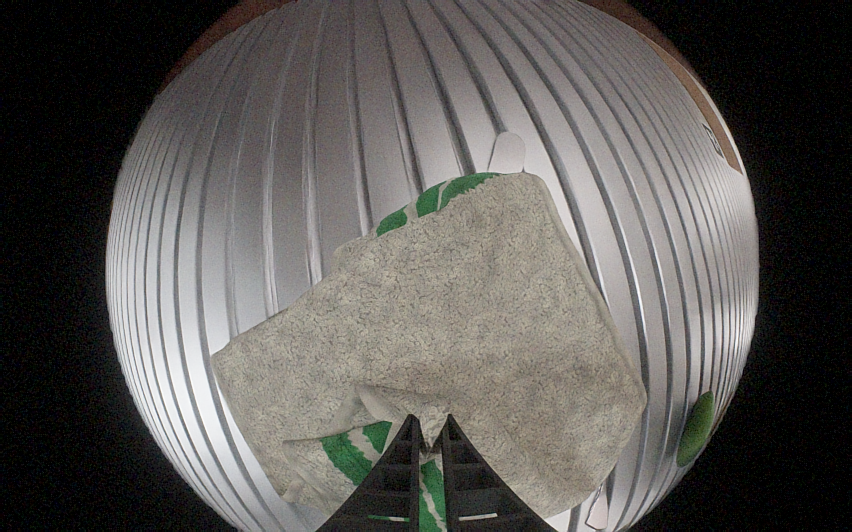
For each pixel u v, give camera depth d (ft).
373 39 0.757
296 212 0.609
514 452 0.385
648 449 0.508
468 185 0.527
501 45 0.775
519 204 0.571
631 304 0.599
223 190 0.616
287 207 0.611
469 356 0.528
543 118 0.700
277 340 0.495
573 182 0.659
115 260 0.533
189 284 0.557
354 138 0.700
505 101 0.705
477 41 0.772
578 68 0.782
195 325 0.537
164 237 0.578
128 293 0.521
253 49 0.823
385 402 0.369
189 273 0.563
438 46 0.754
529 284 0.579
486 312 0.546
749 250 0.723
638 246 0.633
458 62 0.736
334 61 0.726
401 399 0.363
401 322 0.500
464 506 0.221
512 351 0.552
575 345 0.557
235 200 0.612
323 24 0.848
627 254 0.635
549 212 0.601
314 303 0.489
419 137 0.662
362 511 0.212
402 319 0.501
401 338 0.498
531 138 0.680
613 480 0.496
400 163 0.644
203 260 0.573
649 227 0.649
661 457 0.498
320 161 0.639
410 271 0.497
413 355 0.499
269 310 0.575
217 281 0.565
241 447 0.478
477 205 0.517
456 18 0.812
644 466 0.492
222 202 0.608
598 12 1.078
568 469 0.480
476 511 0.225
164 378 0.485
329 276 0.505
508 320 0.559
